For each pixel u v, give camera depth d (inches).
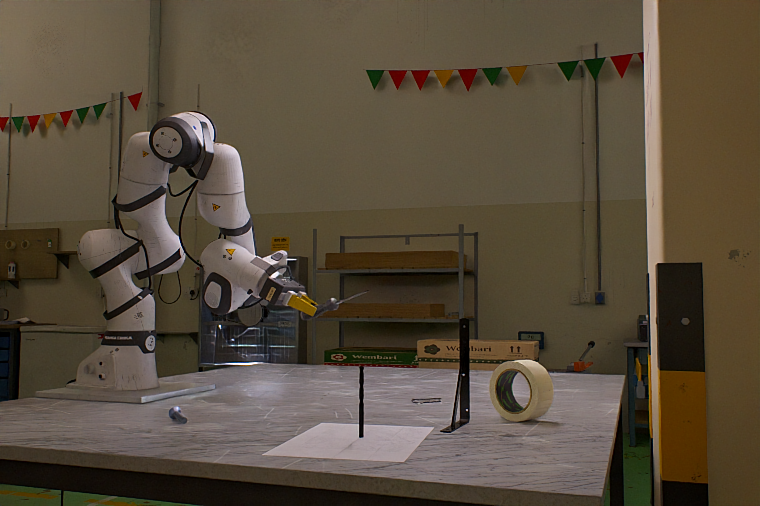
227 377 86.12
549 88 260.41
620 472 88.35
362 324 276.28
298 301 66.65
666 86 52.44
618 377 87.88
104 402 63.90
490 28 268.40
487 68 263.76
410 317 242.28
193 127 65.29
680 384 50.76
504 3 267.39
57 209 323.21
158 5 309.30
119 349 68.65
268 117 294.08
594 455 42.01
